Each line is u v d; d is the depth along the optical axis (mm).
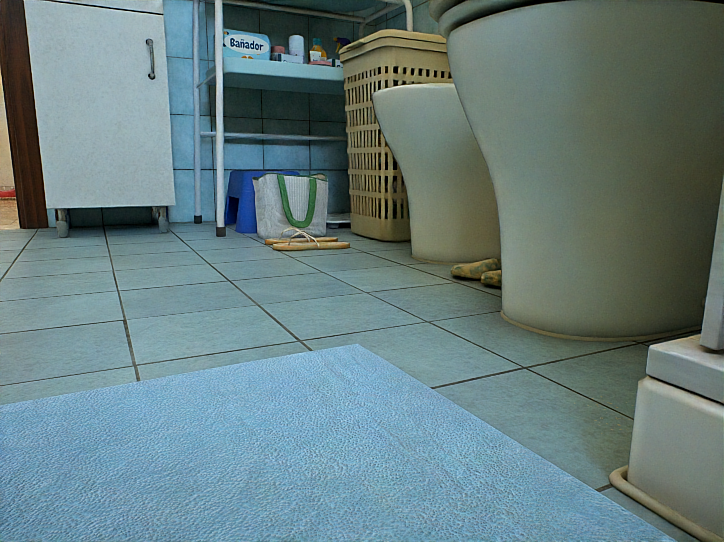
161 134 1645
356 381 541
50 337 701
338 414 470
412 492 360
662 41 561
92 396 502
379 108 1192
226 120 2043
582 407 512
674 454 347
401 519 332
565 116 611
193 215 2052
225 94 2025
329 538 314
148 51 1587
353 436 433
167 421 454
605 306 694
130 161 1619
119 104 1578
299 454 405
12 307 843
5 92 1751
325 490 361
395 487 365
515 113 642
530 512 339
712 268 343
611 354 656
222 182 1638
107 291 952
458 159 1149
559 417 491
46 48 1473
